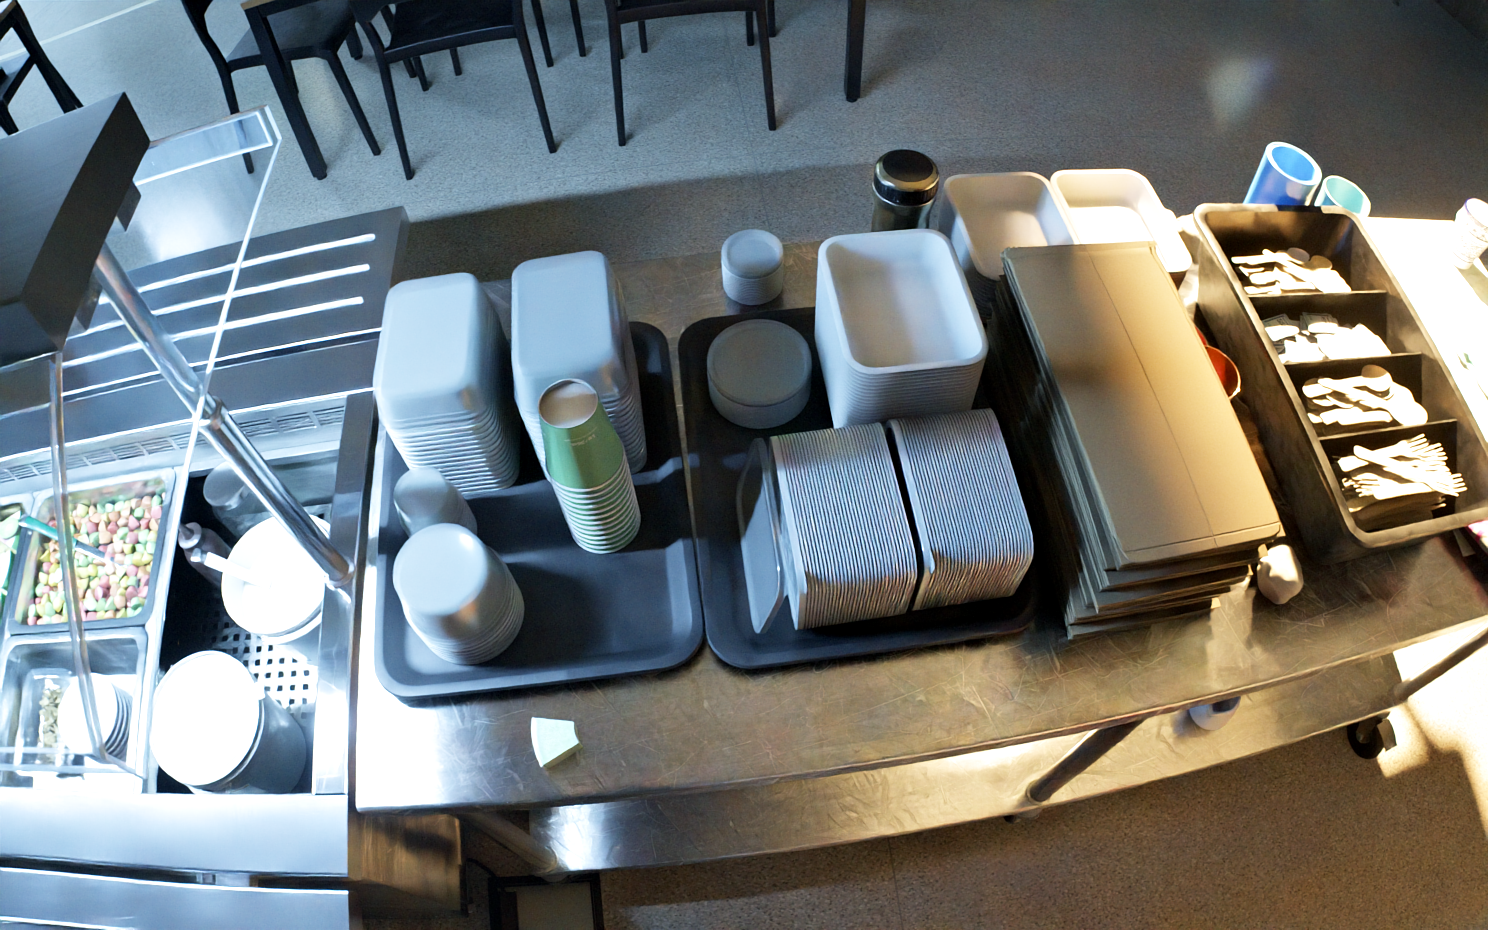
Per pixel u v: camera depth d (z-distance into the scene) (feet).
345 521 3.576
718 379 3.496
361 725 3.000
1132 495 2.637
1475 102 9.707
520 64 9.888
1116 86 9.369
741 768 2.892
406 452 3.191
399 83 9.902
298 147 9.418
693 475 3.375
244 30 11.231
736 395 3.454
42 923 2.660
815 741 2.927
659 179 8.653
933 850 5.450
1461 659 4.278
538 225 8.406
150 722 1.892
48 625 3.710
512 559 3.300
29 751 3.627
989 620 3.056
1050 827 5.466
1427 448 2.956
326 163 9.196
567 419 2.726
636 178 8.678
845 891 5.351
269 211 8.859
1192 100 9.275
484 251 8.270
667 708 3.006
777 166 8.681
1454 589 3.018
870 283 3.297
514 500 3.426
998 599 3.138
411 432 3.085
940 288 3.265
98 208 1.819
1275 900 5.025
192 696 3.483
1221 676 2.942
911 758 2.911
